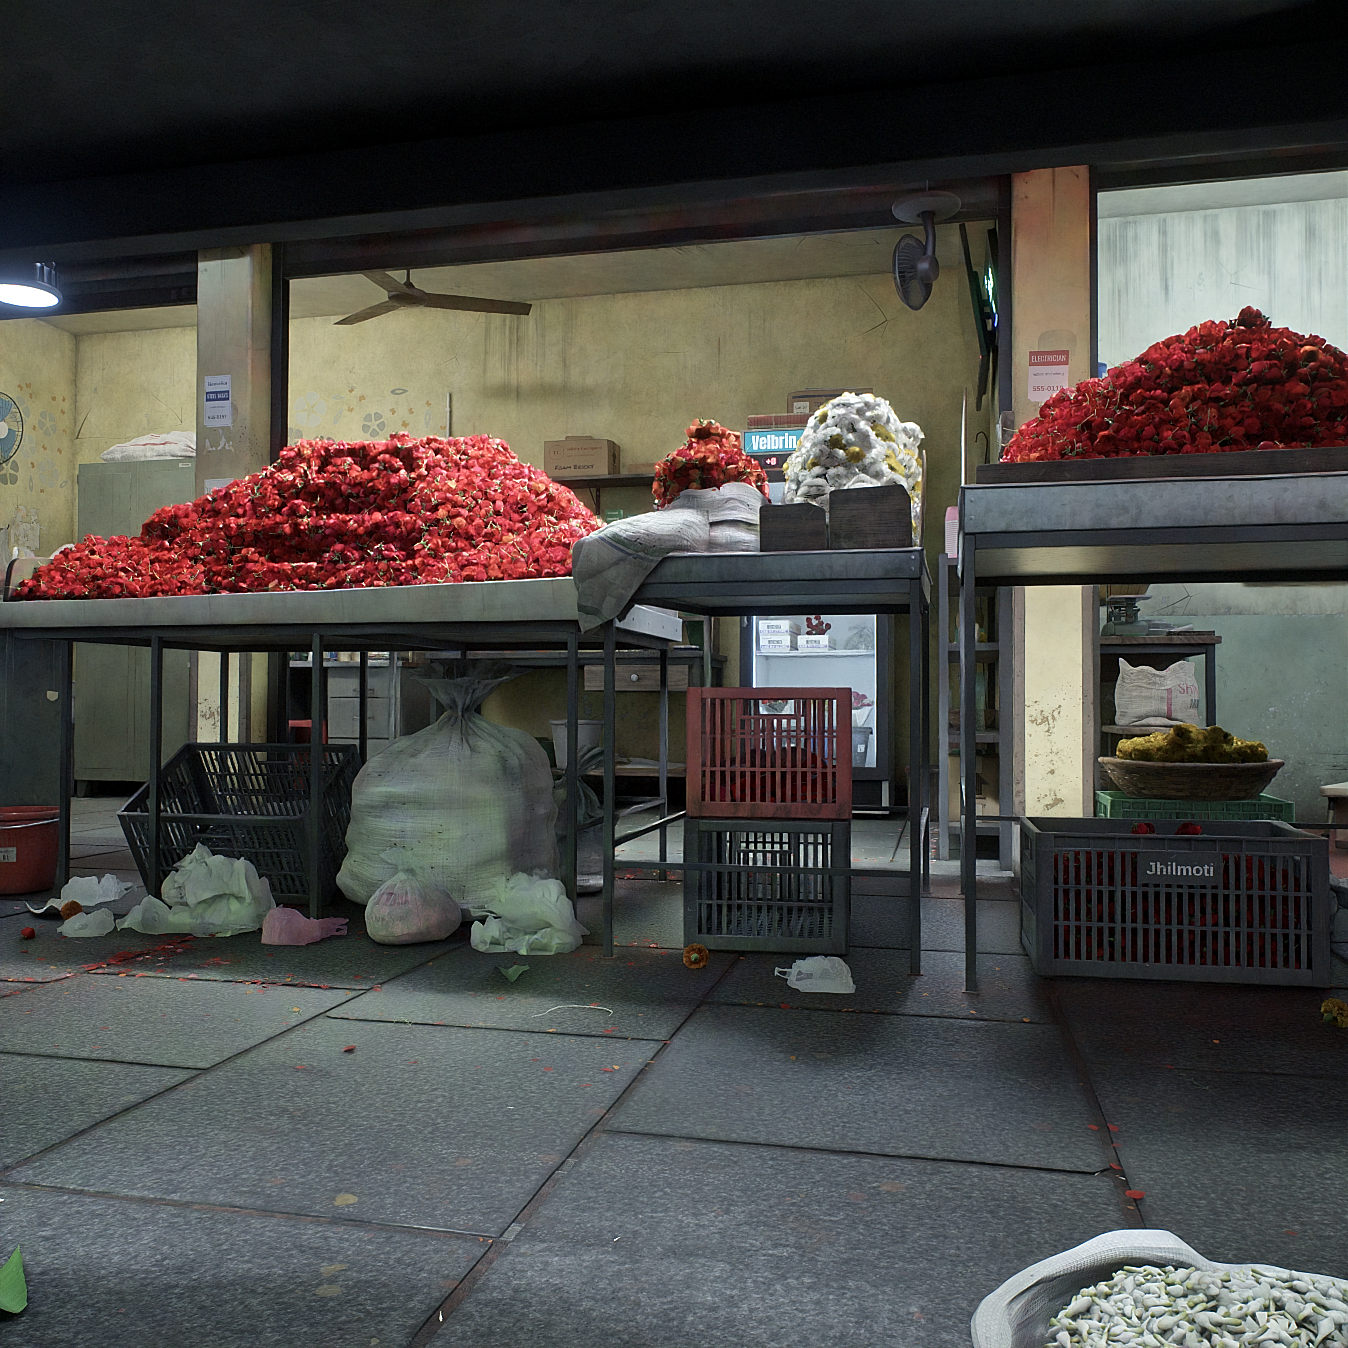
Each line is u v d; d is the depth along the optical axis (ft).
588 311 21.902
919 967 7.949
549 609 9.119
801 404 19.348
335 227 1.681
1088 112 1.421
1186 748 11.413
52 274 13.024
